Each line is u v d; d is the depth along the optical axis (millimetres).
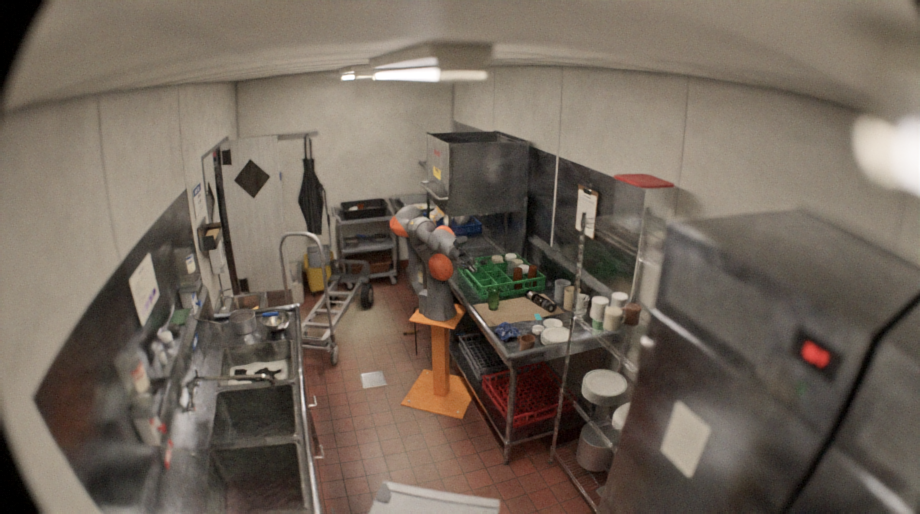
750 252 1027
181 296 2104
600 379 2598
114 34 317
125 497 966
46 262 796
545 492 2668
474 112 4693
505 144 3465
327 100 4747
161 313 1777
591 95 2762
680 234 1187
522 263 3610
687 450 1196
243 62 1301
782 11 276
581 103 2882
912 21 150
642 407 1406
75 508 653
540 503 2583
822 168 1359
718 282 1066
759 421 937
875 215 1152
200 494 1451
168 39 464
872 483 587
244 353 2537
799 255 1021
